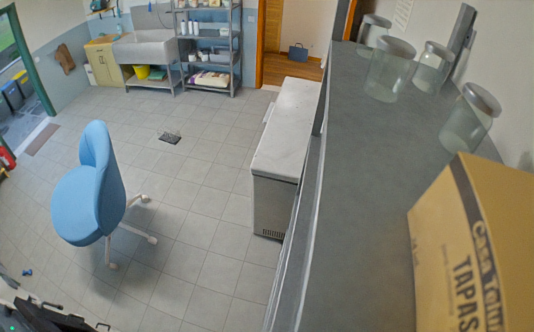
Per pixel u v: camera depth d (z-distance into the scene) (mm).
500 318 71
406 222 223
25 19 1658
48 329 420
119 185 1323
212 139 2629
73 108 2997
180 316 1405
